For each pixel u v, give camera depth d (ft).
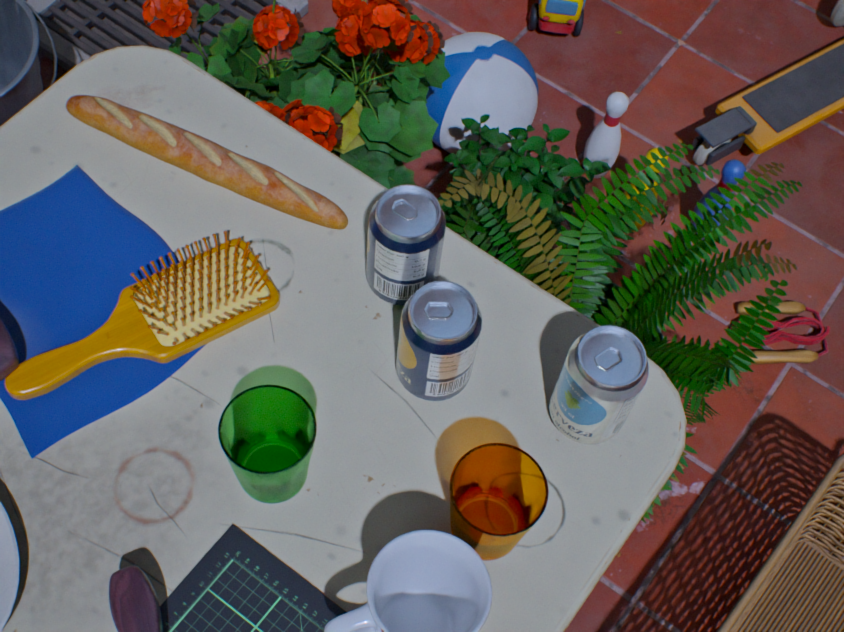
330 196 3.567
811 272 6.326
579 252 5.089
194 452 3.117
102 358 3.202
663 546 5.483
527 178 5.544
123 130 3.556
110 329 3.228
